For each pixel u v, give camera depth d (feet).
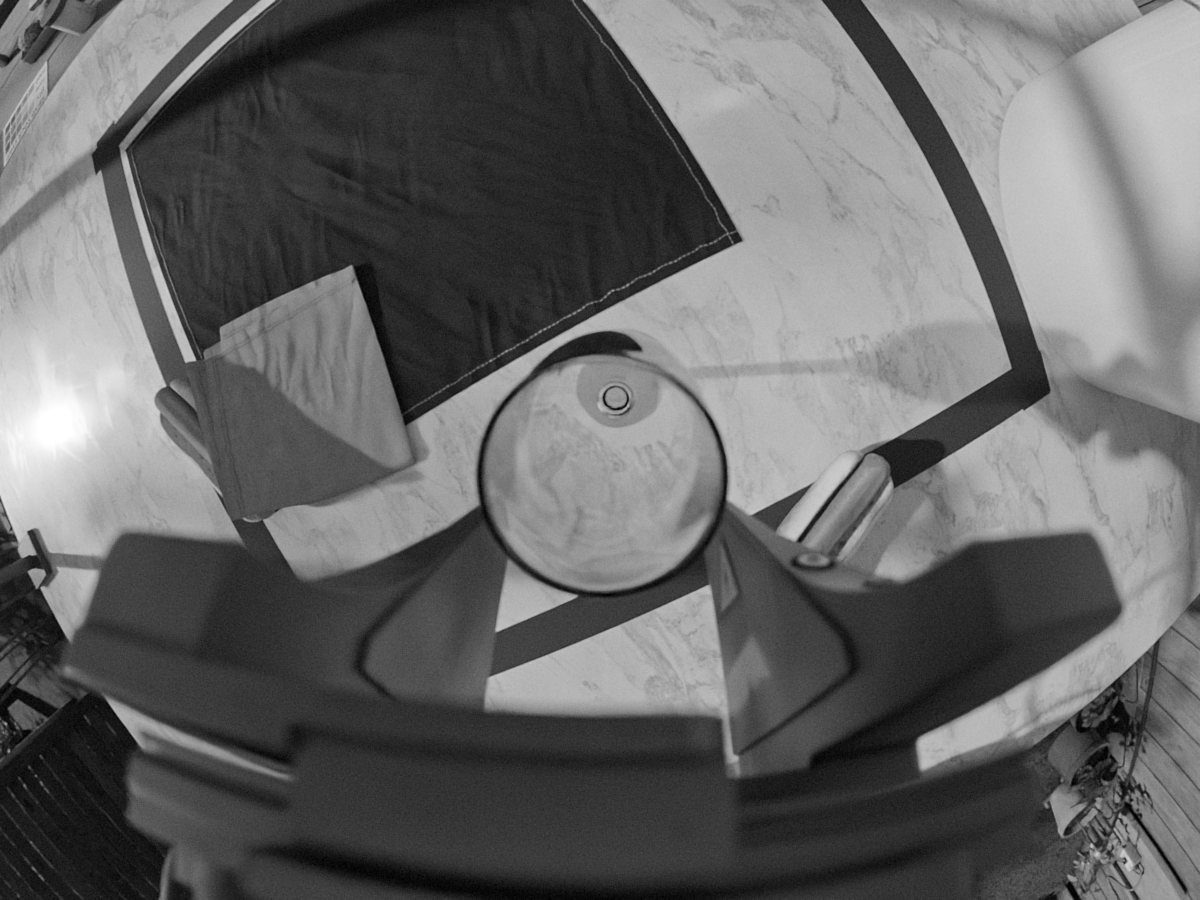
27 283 1.070
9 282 1.071
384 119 0.939
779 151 0.916
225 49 0.884
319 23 0.873
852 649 0.204
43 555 1.322
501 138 0.943
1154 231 0.447
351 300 1.024
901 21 0.794
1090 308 0.711
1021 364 0.970
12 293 1.081
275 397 1.088
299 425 1.100
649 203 0.961
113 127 0.936
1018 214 0.823
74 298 1.075
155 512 1.215
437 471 1.121
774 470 1.074
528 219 0.983
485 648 0.416
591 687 1.228
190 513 1.203
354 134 0.949
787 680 0.273
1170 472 0.980
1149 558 1.051
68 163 0.962
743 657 0.364
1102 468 1.005
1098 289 0.658
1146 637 1.118
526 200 0.973
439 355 1.059
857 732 0.193
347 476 1.112
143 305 1.069
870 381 1.015
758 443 1.063
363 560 1.188
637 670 1.208
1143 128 0.381
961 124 0.848
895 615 0.171
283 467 1.072
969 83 0.814
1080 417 0.982
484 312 1.033
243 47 0.885
